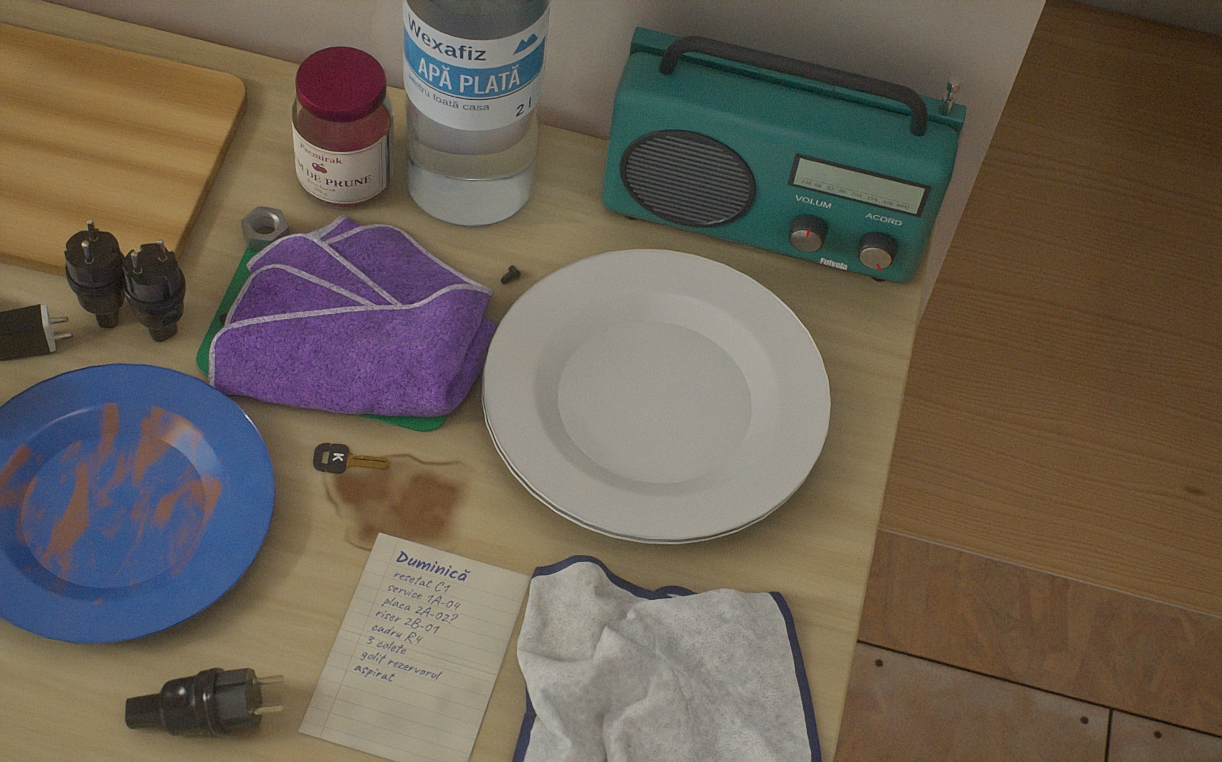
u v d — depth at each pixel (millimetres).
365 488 1217
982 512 2119
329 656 1146
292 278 1273
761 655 1158
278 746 1111
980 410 2200
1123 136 2472
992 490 2137
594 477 1209
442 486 1223
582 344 1283
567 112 1441
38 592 1137
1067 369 2245
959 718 1970
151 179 1331
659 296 1299
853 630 1187
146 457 1212
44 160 1333
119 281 1224
